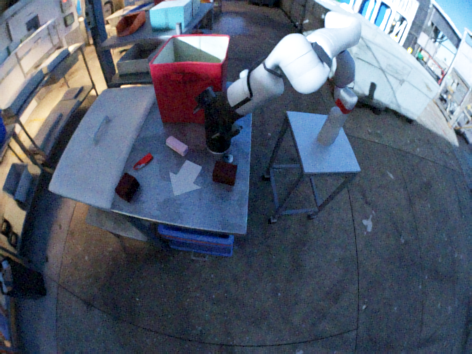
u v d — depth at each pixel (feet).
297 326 3.534
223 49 2.516
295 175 5.760
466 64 6.392
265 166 5.821
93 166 2.232
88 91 6.134
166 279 3.906
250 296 3.918
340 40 1.041
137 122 2.697
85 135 2.504
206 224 1.929
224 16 14.012
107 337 2.711
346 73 1.813
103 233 4.188
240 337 3.352
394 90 6.696
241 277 4.148
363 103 7.968
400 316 3.326
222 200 2.084
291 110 7.330
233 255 4.414
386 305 3.634
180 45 2.425
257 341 3.314
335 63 1.780
